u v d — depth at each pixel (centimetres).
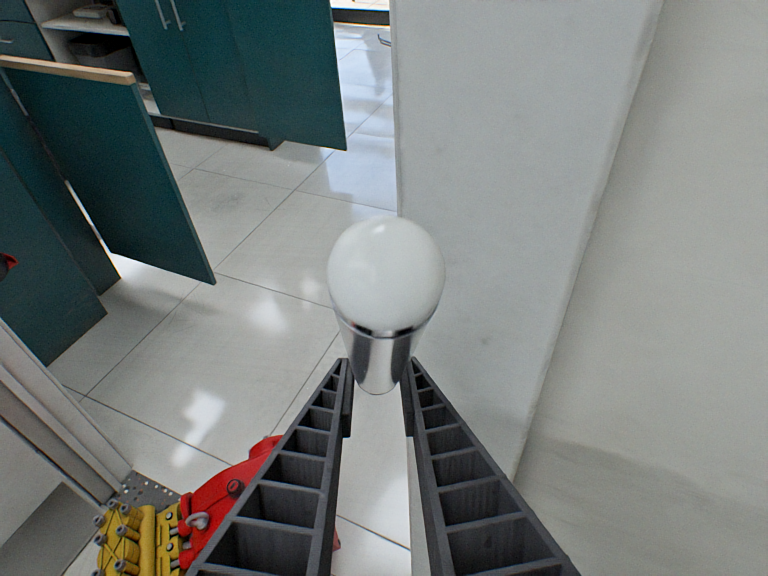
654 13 8.5
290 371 147.0
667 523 20.5
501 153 11.4
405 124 12.0
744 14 8.8
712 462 16.9
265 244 193.4
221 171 238.1
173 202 137.5
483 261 13.8
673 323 13.8
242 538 7.7
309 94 207.5
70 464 108.6
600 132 10.1
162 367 151.5
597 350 15.7
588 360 16.2
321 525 7.5
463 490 8.4
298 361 149.5
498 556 7.7
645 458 18.3
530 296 14.0
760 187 10.5
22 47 277.1
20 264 138.8
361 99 289.5
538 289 13.7
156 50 235.5
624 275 13.4
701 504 18.7
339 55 347.8
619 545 23.5
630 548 23.2
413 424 11.5
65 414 104.1
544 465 21.6
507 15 9.4
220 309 168.4
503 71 10.2
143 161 130.8
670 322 13.8
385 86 301.6
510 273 13.7
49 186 150.5
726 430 15.6
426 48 10.5
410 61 10.9
